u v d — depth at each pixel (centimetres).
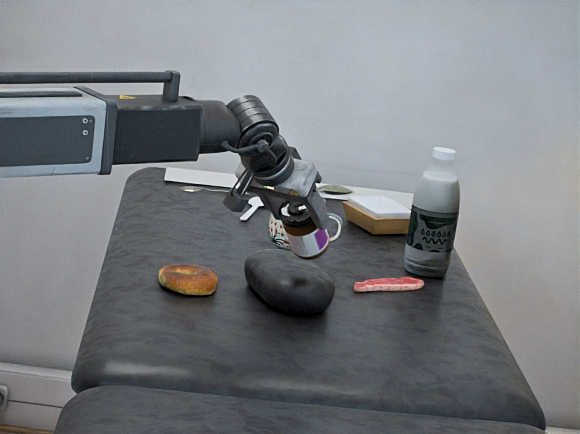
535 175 315.0
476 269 320.9
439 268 241.0
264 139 185.2
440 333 213.7
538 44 307.2
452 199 238.1
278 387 188.6
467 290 239.6
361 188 297.9
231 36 307.2
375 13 305.7
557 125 312.0
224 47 307.9
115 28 306.9
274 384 188.9
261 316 211.2
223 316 209.3
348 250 251.9
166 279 216.9
